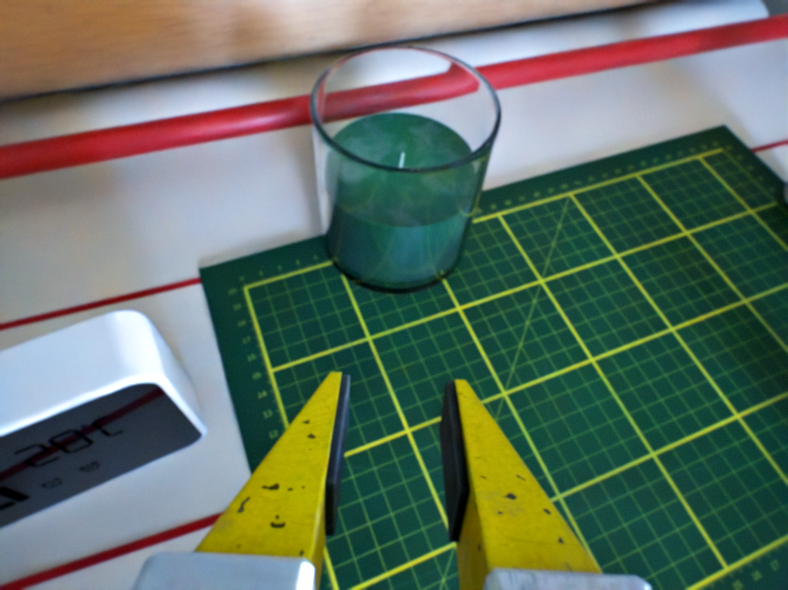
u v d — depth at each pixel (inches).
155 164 12.38
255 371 9.66
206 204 11.82
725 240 11.96
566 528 3.45
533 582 2.93
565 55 12.40
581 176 12.80
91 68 10.90
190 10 10.52
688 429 9.52
